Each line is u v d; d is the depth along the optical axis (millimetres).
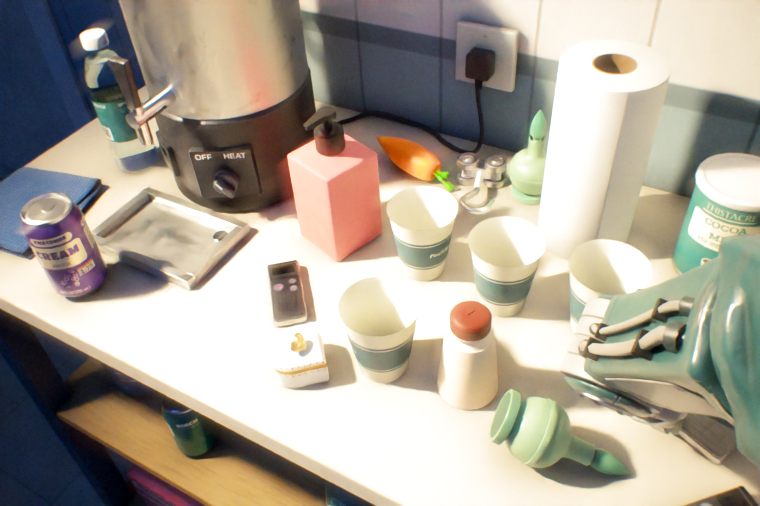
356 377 722
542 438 596
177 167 915
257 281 835
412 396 700
